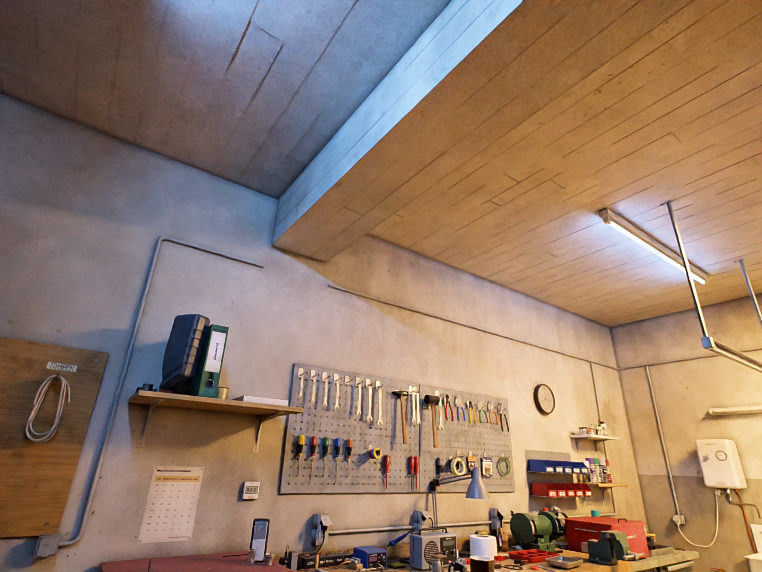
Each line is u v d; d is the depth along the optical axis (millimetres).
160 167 2248
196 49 1676
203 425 1994
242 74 1780
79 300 1853
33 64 1768
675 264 3075
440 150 1700
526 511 3082
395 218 2780
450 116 1533
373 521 2354
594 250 3092
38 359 1699
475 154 1714
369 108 1818
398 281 3022
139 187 2152
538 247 3078
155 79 1817
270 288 2413
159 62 1738
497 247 3097
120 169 2123
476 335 3345
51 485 1609
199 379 1793
